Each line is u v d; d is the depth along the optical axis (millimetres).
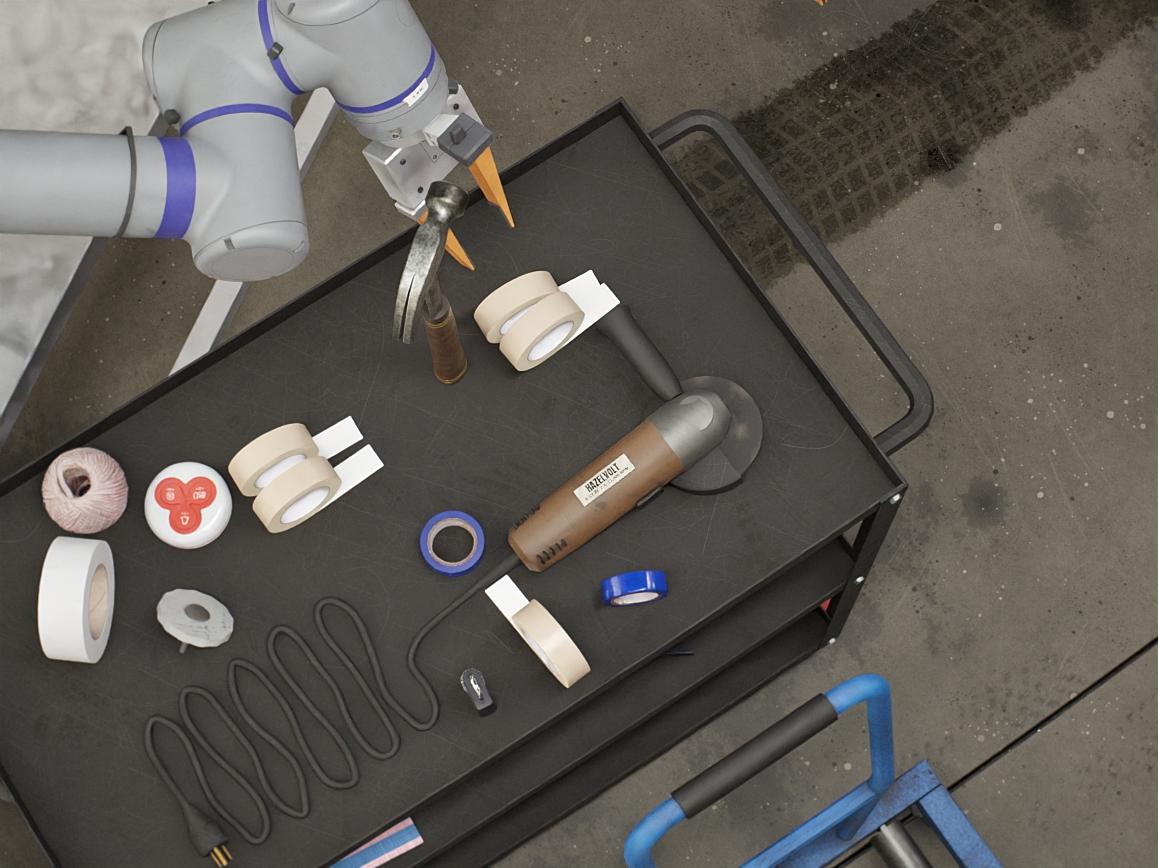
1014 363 3148
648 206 2295
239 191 1832
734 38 3332
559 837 2905
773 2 3354
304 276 3193
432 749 2092
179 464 2177
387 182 2017
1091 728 2957
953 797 2924
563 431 2208
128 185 1789
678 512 2178
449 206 1943
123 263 3199
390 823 2041
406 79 1913
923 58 3321
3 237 2439
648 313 2253
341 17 1841
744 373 2230
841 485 2188
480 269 2269
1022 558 3045
